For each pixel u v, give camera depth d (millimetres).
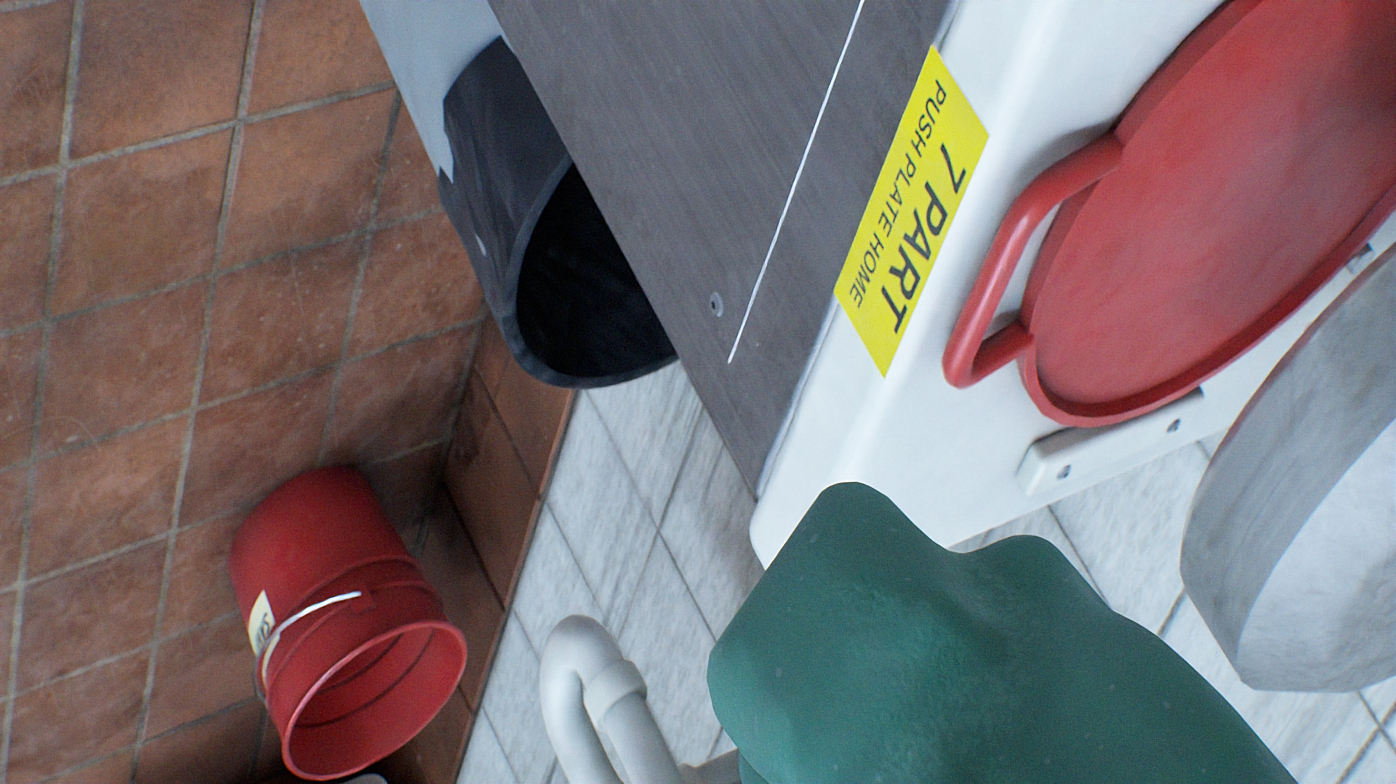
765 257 1150
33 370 2077
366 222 2199
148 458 2255
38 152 1903
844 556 142
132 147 1959
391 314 2318
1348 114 1134
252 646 2585
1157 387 1225
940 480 1170
